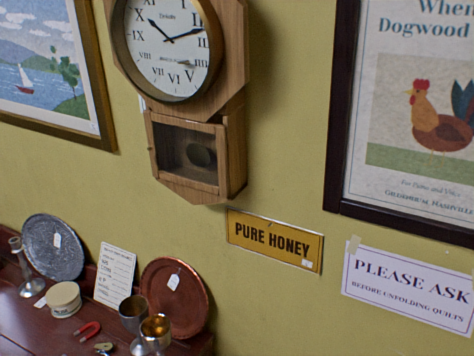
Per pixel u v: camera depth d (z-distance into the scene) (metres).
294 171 0.883
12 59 1.155
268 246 1.009
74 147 1.213
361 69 0.713
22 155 1.367
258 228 0.999
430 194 0.753
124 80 1.000
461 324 0.853
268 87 0.823
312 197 0.890
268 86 0.822
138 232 1.249
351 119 0.762
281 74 0.798
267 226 0.983
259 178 0.936
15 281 1.472
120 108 1.050
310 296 1.024
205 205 1.059
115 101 1.047
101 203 1.274
